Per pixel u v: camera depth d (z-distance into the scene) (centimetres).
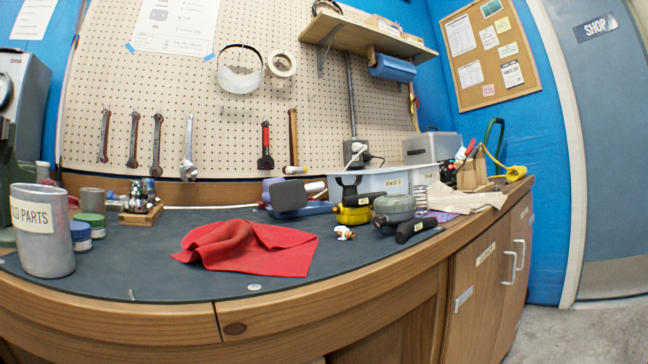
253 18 88.0
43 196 10.6
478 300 35.6
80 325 6.8
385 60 99.2
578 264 60.6
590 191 70.4
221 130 72.7
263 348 17.2
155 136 58.4
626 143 54.8
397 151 111.5
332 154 92.3
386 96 116.2
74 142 45.4
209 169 67.7
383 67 99.1
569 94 83.1
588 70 77.3
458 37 148.3
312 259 27.6
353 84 106.6
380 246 30.7
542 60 98.1
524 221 57.6
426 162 86.0
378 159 104.0
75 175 43.6
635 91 50.9
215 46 77.6
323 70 99.7
